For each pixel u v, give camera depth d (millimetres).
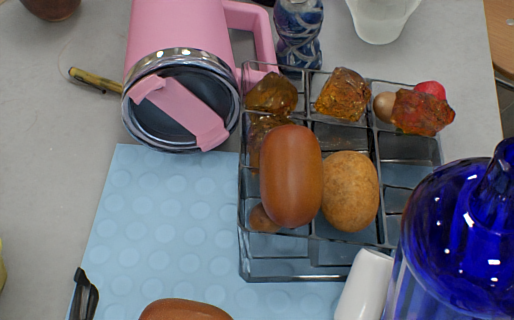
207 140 657
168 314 540
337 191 567
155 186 662
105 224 641
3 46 779
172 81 618
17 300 609
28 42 780
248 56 753
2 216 657
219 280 605
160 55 609
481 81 719
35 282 617
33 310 603
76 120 716
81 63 759
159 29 635
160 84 597
